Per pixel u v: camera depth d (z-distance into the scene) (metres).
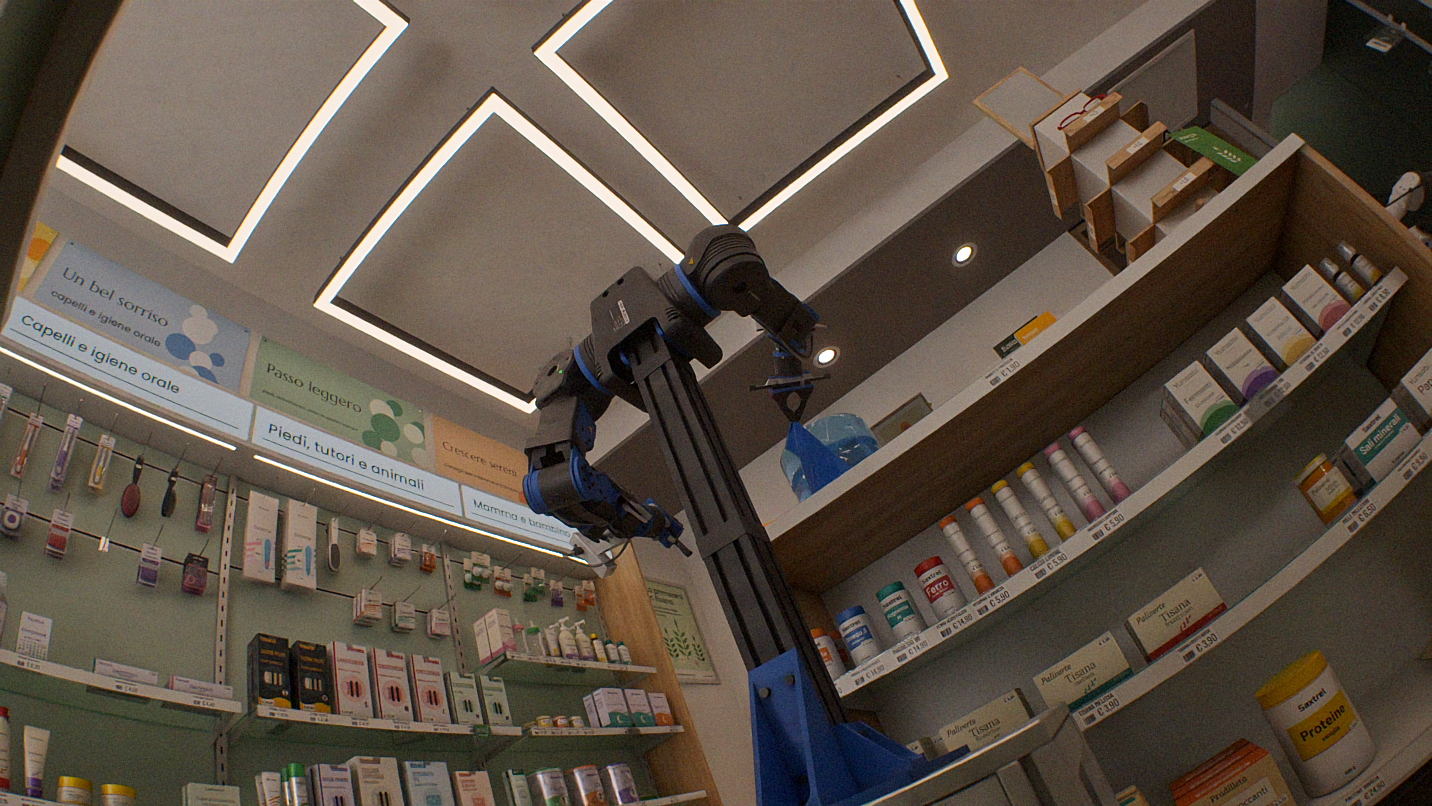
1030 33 2.722
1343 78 3.288
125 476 1.485
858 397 4.024
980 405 0.982
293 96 1.892
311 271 2.463
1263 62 3.279
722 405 3.729
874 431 3.869
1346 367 0.896
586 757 2.458
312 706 1.411
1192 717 0.885
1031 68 2.900
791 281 3.425
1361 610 0.757
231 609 1.595
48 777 0.841
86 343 1.392
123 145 1.672
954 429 1.012
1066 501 1.171
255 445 1.831
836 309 3.428
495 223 2.666
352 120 2.066
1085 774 0.573
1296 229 0.884
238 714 1.415
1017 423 1.089
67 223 1.629
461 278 2.812
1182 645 0.699
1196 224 0.825
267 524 1.832
